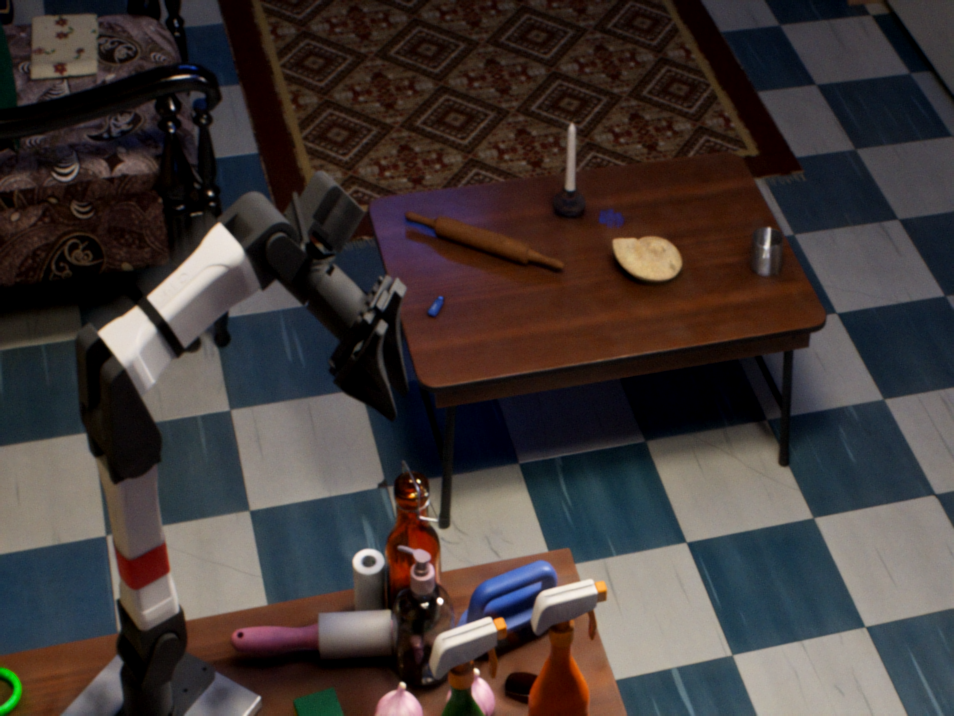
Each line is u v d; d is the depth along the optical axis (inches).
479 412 164.30
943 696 145.70
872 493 161.13
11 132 149.98
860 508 159.74
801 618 150.25
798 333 152.90
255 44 202.38
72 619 144.00
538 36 208.34
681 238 159.90
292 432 160.59
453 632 88.78
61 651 98.76
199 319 84.74
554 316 151.17
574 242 158.28
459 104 197.62
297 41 203.63
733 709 143.07
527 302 152.14
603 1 214.77
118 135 160.06
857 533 157.56
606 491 158.65
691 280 155.93
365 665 99.78
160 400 162.06
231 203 182.55
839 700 144.56
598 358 147.96
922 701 145.17
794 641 148.49
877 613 151.31
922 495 161.47
